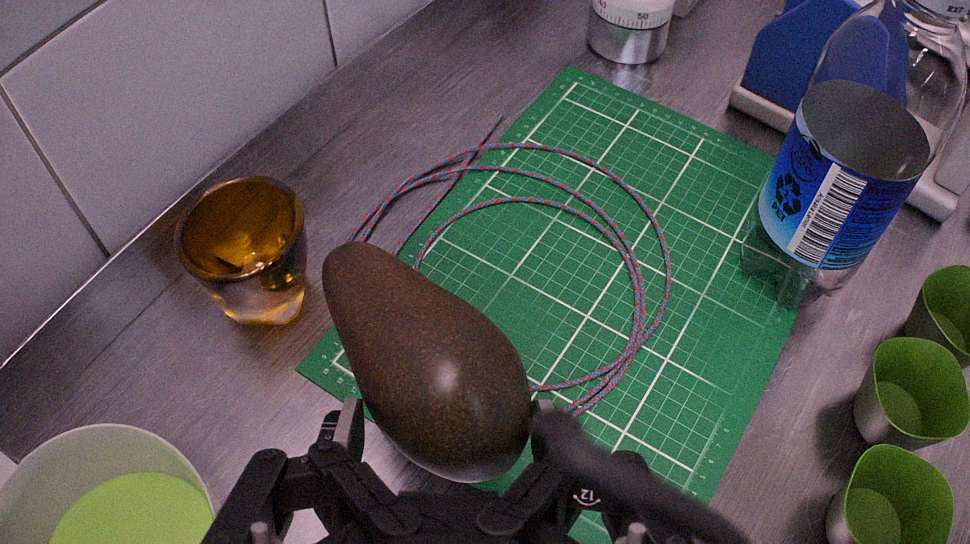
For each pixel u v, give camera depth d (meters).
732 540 0.088
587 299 0.397
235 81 0.396
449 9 0.495
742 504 0.335
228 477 0.345
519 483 0.206
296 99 0.419
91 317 0.363
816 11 0.387
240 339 0.387
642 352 0.379
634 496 0.080
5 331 0.340
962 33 0.540
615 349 0.380
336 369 0.375
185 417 0.362
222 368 0.378
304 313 0.396
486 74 0.503
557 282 0.403
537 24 0.536
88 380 0.373
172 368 0.378
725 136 0.467
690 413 0.360
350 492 0.199
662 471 0.344
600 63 0.510
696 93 0.494
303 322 0.393
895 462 0.314
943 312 0.389
